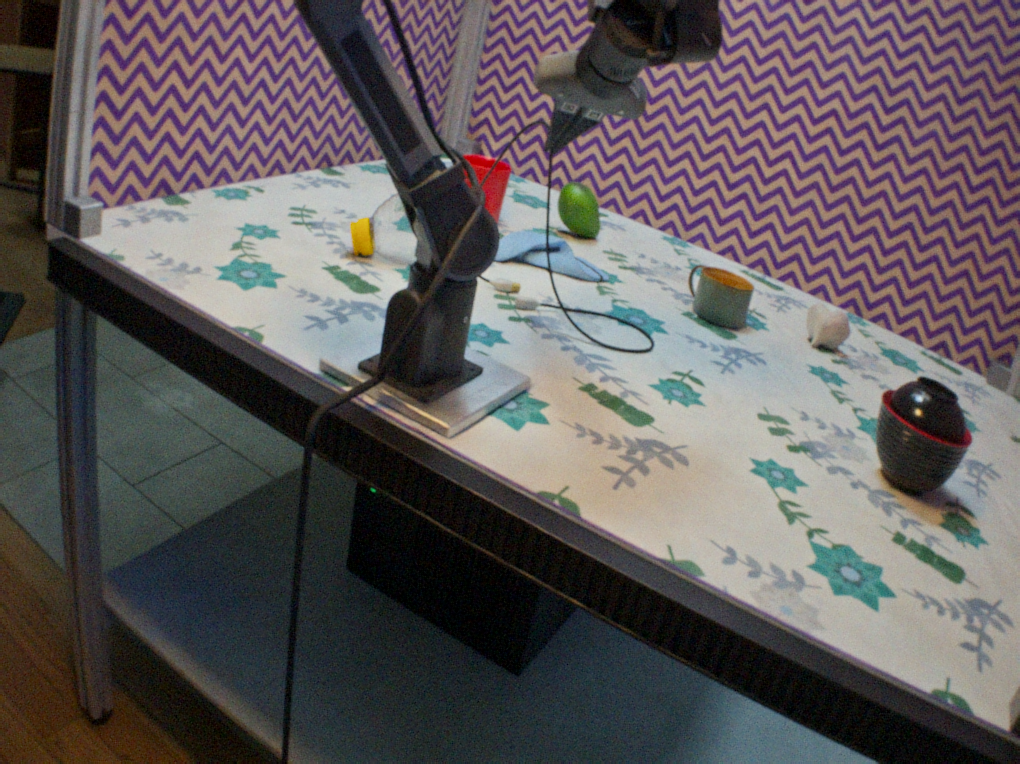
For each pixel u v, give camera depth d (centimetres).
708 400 93.5
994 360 129.5
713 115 146.8
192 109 111.3
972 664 60.2
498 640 128.7
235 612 125.5
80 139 92.1
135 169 106.0
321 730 110.3
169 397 221.1
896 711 54.4
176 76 106.3
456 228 72.3
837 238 141.2
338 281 98.6
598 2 79.9
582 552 64.1
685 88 148.0
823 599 64.5
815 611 62.9
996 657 61.5
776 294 139.7
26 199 327.9
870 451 92.3
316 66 131.0
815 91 136.6
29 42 341.6
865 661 58.4
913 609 65.7
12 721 119.4
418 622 134.6
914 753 54.4
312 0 60.8
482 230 73.3
